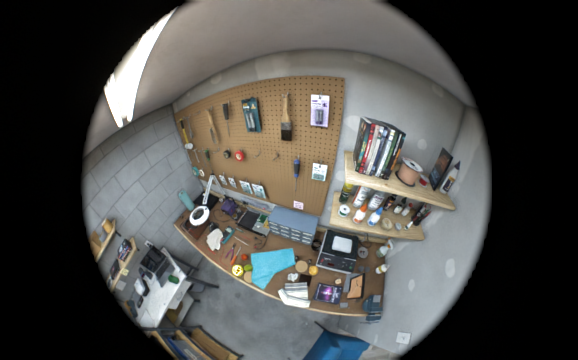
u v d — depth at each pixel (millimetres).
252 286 692
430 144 311
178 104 735
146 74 109
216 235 1003
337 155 598
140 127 513
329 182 693
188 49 135
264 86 474
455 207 191
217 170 1063
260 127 632
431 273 212
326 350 239
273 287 693
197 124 784
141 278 449
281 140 640
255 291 1246
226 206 1187
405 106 298
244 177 962
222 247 927
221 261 828
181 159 1102
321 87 403
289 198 914
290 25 145
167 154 907
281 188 878
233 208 1227
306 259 860
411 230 440
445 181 250
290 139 572
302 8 74
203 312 841
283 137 570
